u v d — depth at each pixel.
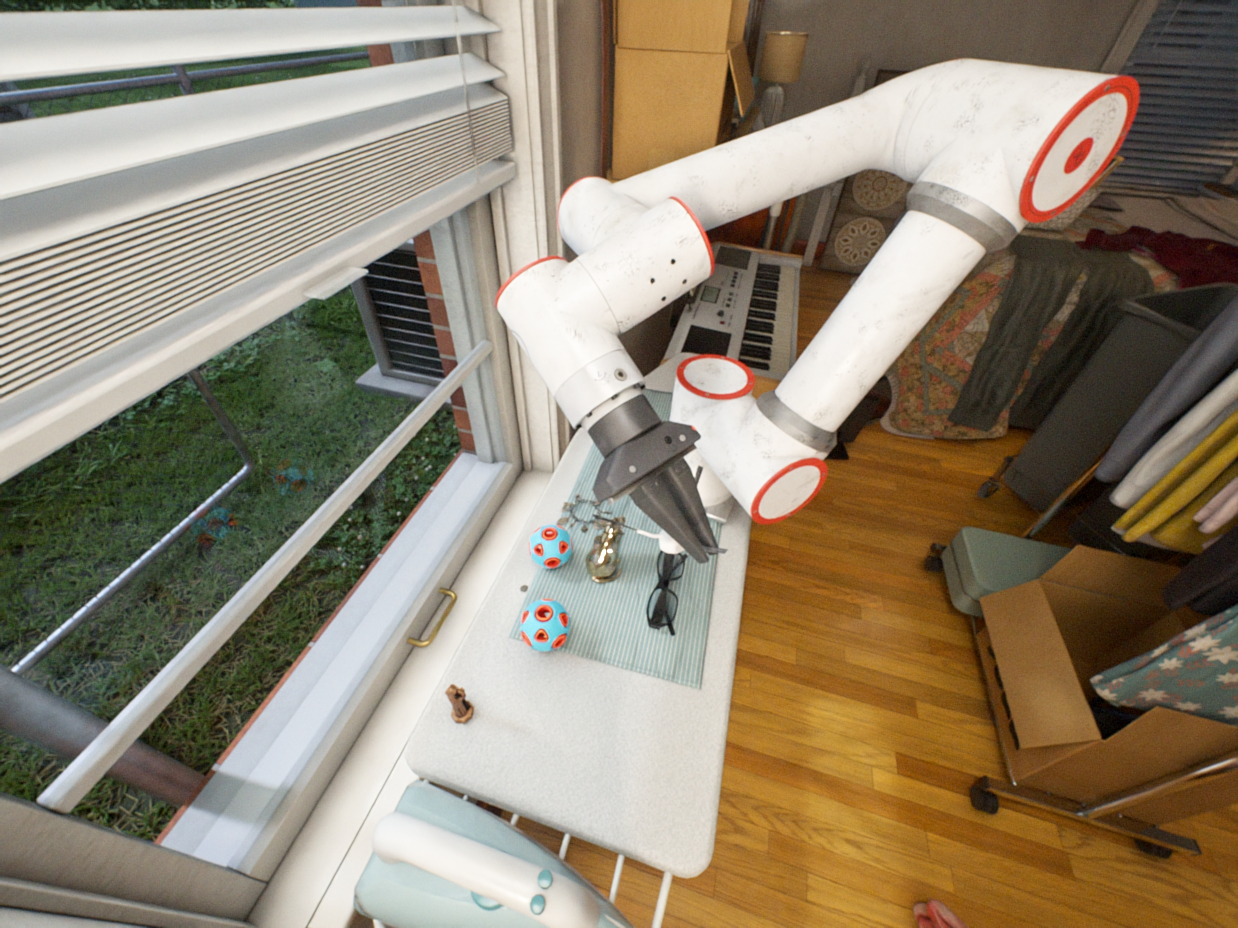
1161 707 0.932
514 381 0.996
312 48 0.381
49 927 0.338
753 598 1.720
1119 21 2.740
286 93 0.400
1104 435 1.643
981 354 2.171
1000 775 1.342
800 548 1.882
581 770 0.557
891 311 0.541
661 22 0.826
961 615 1.692
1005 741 1.297
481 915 0.428
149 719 0.436
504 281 0.854
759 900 1.144
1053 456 1.802
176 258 0.323
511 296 0.434
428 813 0.477
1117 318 1.993
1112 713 1.154
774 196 0.547
